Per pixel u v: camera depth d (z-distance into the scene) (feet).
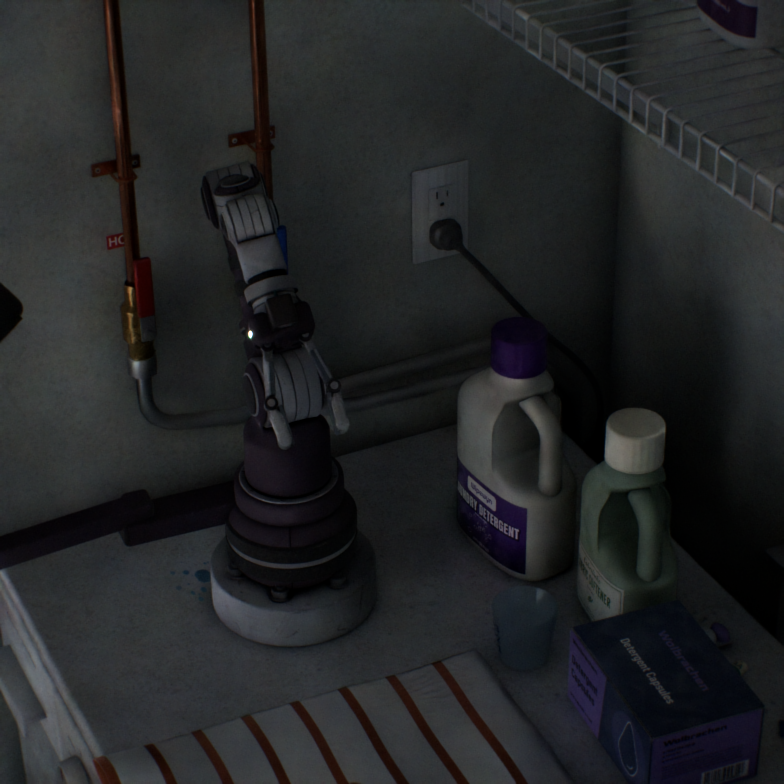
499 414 6.784
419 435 7.784
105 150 6.767
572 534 6.970
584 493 6.645
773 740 6.288
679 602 6.432
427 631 6.779
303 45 6.905
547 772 6.171
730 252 7.189
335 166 7.196
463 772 6.183
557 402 6.903
